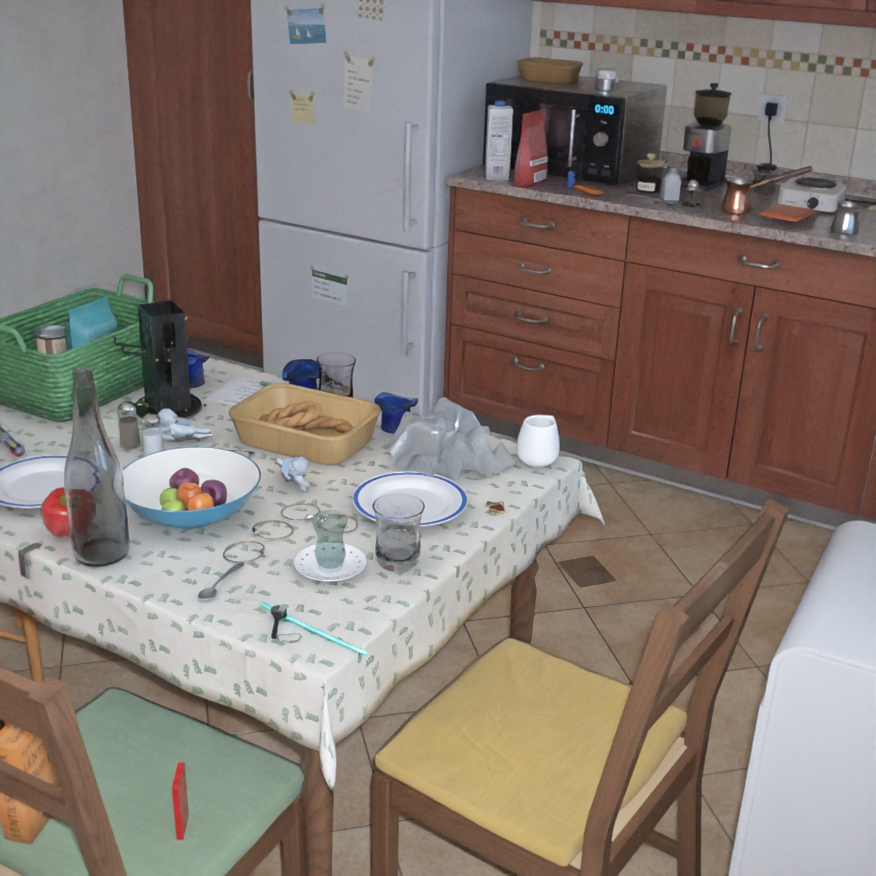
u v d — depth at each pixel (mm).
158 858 1610
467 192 3670
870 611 1489
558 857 1655
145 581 1735
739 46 3627
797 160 3655
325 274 3971
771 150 3661
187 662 1666
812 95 3565
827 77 3522
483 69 3752
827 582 1556
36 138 3977
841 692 1412
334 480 2053
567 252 3557
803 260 3182
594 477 3759
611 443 3710
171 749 1829
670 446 3602
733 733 2611
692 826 1973
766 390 3374
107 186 4308
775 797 1514
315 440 2077
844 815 1473
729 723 2642
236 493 1947
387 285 3848
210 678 1652
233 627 1633
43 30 3893
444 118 3619
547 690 1987
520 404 3851
